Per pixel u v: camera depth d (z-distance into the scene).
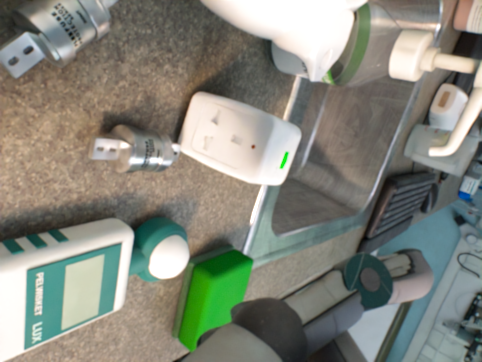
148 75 0.238
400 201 0.861
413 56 0.252
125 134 0.220
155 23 0.227
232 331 0.095
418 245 3.815
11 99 0.182
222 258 0.362
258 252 0.450
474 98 0.242
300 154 0.803
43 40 0.157
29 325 0.207
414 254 0.124
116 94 0.225
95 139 0.207
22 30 0.164
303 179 0.807
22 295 0.198
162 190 0.287
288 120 0.384
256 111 0.241
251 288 0.480
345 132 0.776
